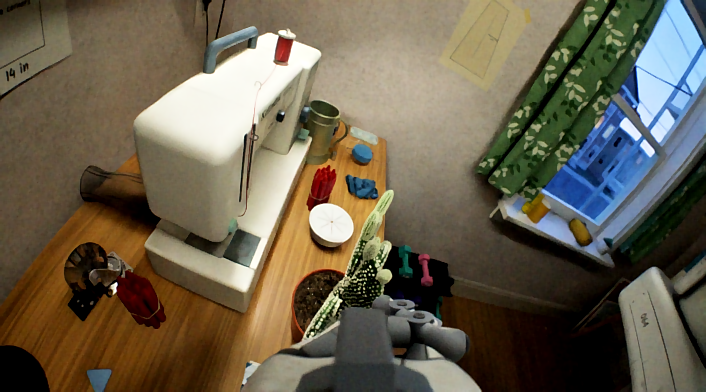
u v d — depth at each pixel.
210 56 0.276
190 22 0.546
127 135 0.471
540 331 1.539
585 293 1.495
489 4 0.654
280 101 0.360
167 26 0.470
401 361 0.080
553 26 0.648
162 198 0.241
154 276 0.350
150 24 0.415
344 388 0.051
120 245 0.352
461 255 1.322
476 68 0.775
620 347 1.381
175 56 0.547
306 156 0.642
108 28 0.314
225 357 0.320
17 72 0.174
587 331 1.457
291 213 0.559
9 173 0.198
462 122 0.898
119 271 0.311
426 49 0.768
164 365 0.273
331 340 0.108
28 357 0.164
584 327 1.550
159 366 0.269
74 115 0.306
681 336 0.162
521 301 1.545
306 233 0.538
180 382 0.269
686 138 0.782
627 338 0.246
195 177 0.217
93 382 0.205
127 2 0.329
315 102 0.670
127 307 0.257
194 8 0.535
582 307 1.619
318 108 0.689
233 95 0.274
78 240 0.316
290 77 0.374
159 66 0.502
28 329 0.190
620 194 1.168
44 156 0.261
